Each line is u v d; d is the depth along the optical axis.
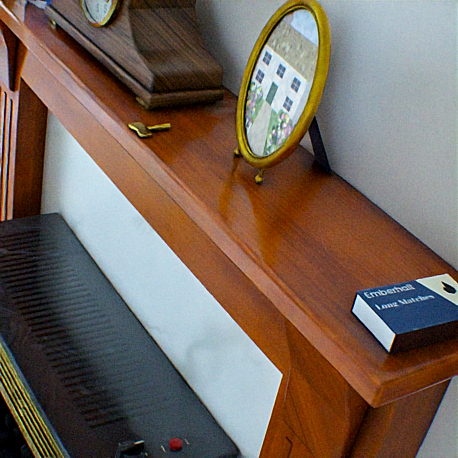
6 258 1.531
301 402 0.925
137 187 1.227
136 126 0.965
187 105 1.051
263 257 0.785
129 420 1.238
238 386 1.205
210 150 0.957
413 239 0.864
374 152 0.910
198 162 0.926
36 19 1.255
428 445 0.906
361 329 0.714
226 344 1.214
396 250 0.839
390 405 0.824
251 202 0.870
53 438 1.186
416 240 0.864
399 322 0.694
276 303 0.763
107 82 1.078
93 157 1.347
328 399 0.866
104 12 1.088
